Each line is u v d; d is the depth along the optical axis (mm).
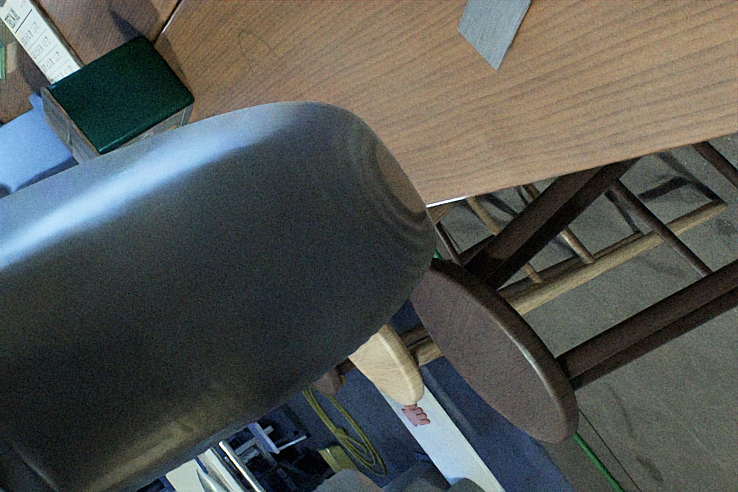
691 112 437
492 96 555
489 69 540
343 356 90
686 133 448
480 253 1698
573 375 1648
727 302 1932
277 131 86
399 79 627
